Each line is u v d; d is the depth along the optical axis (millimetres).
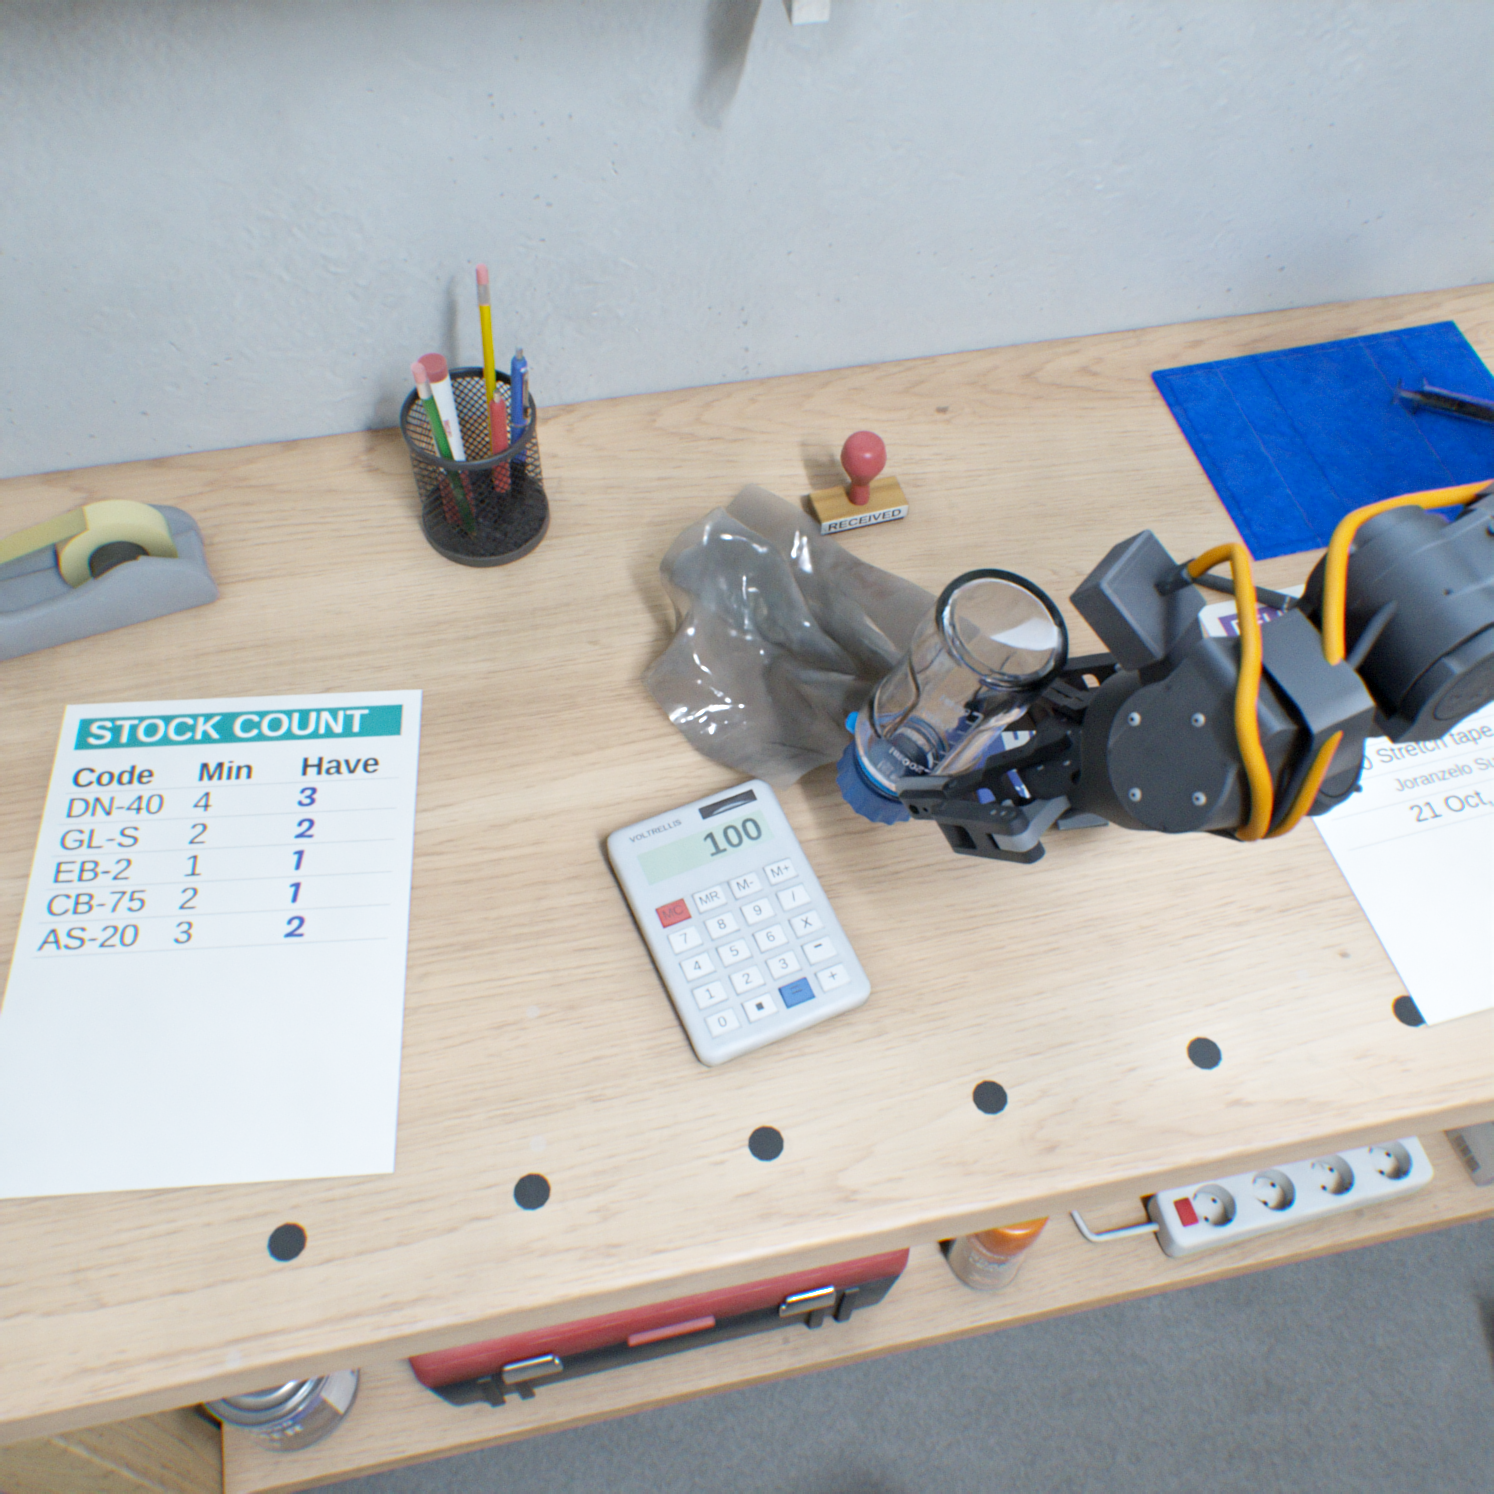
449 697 937
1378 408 1097
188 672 940
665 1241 762
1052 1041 827
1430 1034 836
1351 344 1133
